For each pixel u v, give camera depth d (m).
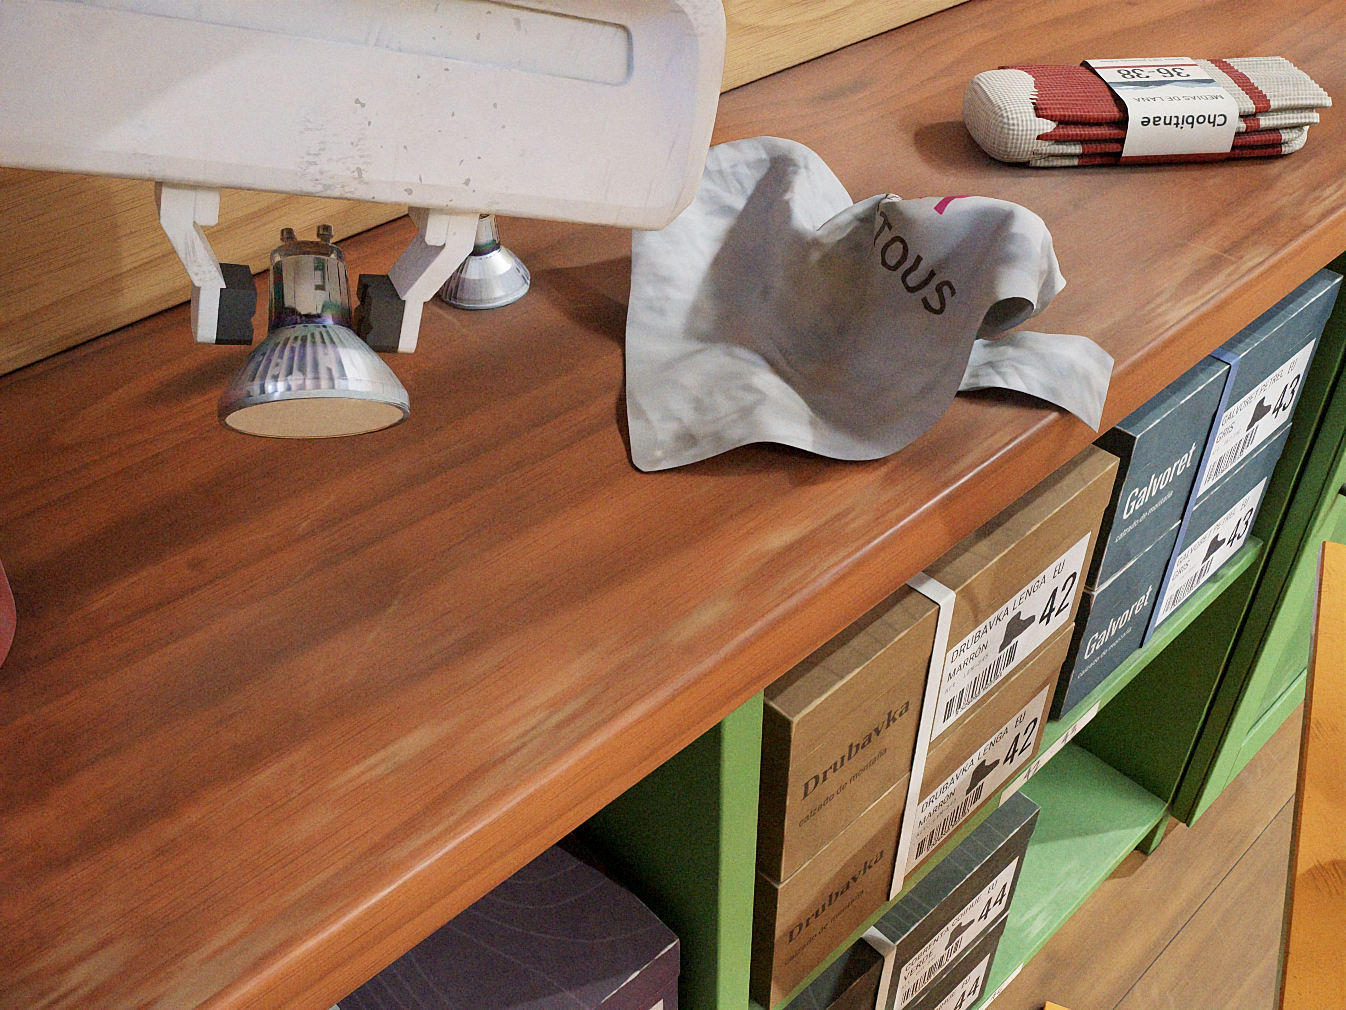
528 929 0.632
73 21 0.269
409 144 0.313
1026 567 0.680
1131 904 1.276
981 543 0.653
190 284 0.662
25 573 0.506
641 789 0.606
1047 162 0.771
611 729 0.441
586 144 0.331
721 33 0.323
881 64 0.916
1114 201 0.743
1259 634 1.089
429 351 0.628
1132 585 0.857
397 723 0.443
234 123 0.293
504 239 0.717
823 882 0.687
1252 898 1.278
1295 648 1.232
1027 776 0.873
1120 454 0.742
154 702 0.452
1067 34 0.962
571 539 0.517
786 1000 0.747
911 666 0.629
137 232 0.628
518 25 0.310
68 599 0.494
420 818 0.412
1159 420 0.740
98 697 0.454
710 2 0.316
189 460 0.563
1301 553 1.021
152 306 0.652
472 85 0.311
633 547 0.513
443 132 0.315
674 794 0.580
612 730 0.441
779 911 0.661
